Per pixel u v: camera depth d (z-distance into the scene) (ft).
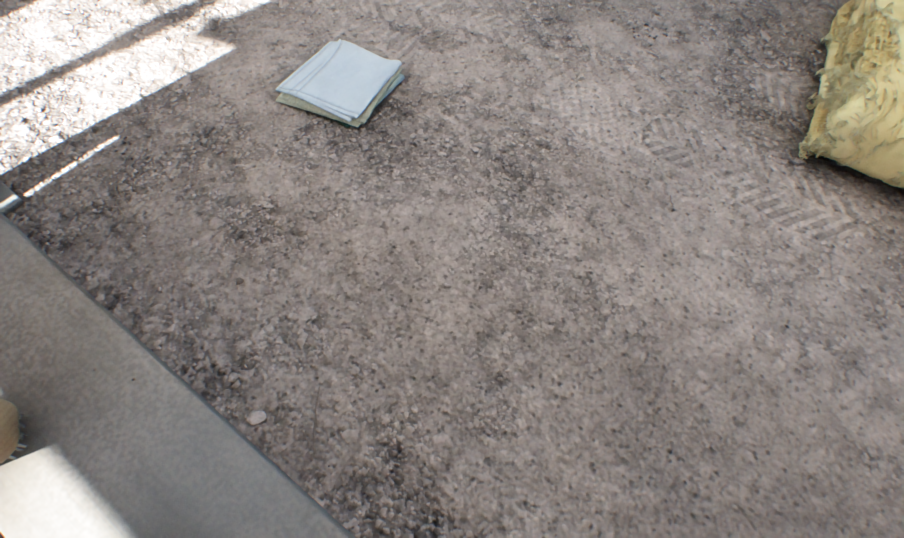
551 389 1.661
